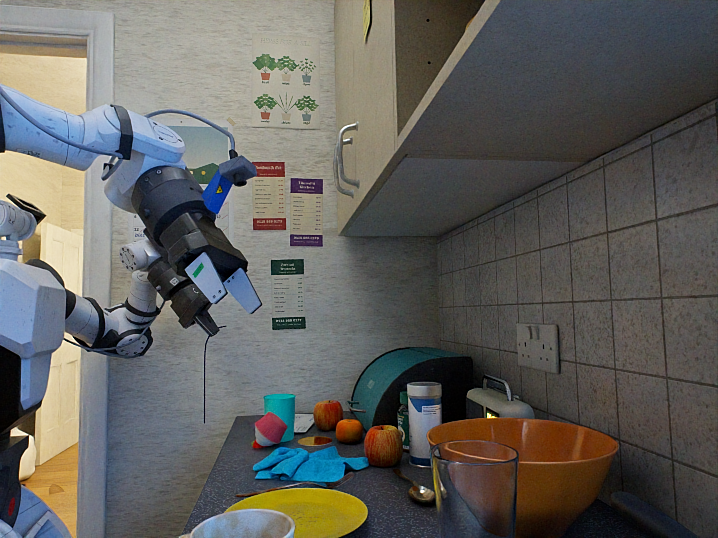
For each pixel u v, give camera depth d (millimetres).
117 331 1308
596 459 593
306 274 1542
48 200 4874
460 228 1374
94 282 1436
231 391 1484
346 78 1289
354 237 1573
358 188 1089
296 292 1533
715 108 565
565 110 592
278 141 1562
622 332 721
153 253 1203
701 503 588
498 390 1139
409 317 1578
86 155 629
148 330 1335
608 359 752
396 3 739
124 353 1319
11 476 894
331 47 1610
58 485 3686
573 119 621
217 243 627
